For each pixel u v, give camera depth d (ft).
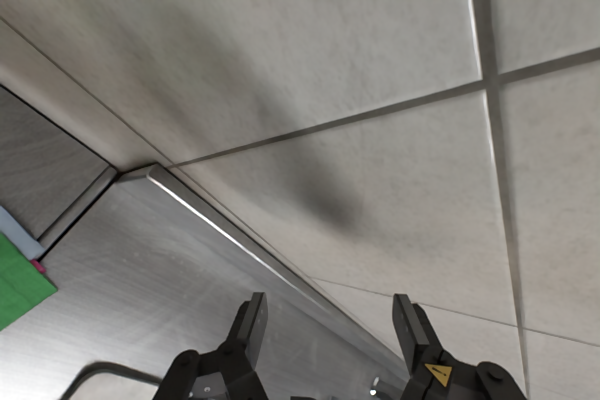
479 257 0.450
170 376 0.359
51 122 0.810
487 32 0.201
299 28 0.257
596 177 0.256
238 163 0.531
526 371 0.884
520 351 0.749
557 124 0.232
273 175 0.512
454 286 0.582
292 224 0.677
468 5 0.192
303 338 1.624
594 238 0.317
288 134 0.394
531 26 0.188
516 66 0.210
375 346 1.633
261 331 0.489
